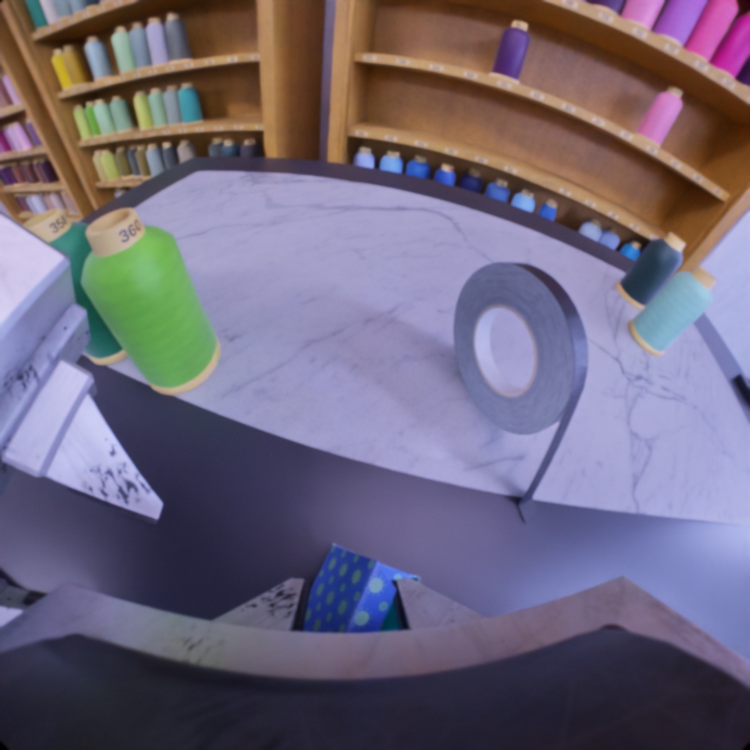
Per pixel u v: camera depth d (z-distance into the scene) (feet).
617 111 1.289
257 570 0.400
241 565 0.399
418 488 0.521
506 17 1.082
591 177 1.744
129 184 2.265
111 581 0.327
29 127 1.725
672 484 0.553
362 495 0.503
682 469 0.583
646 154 1.332
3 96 1.404
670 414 0.702
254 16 1.297
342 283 0.825
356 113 1.711
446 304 0.826
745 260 2.061
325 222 1.039
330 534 0.455
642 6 0.639
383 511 0.490
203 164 1.500
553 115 1.498
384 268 0.892
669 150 1.310
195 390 0.573
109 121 1.757
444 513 0.497
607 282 1.139
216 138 2.004
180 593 0.349
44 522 0.343
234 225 0.986
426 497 0.512
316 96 1.889
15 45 1.056
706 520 0.490
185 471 0.475
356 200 1.197
